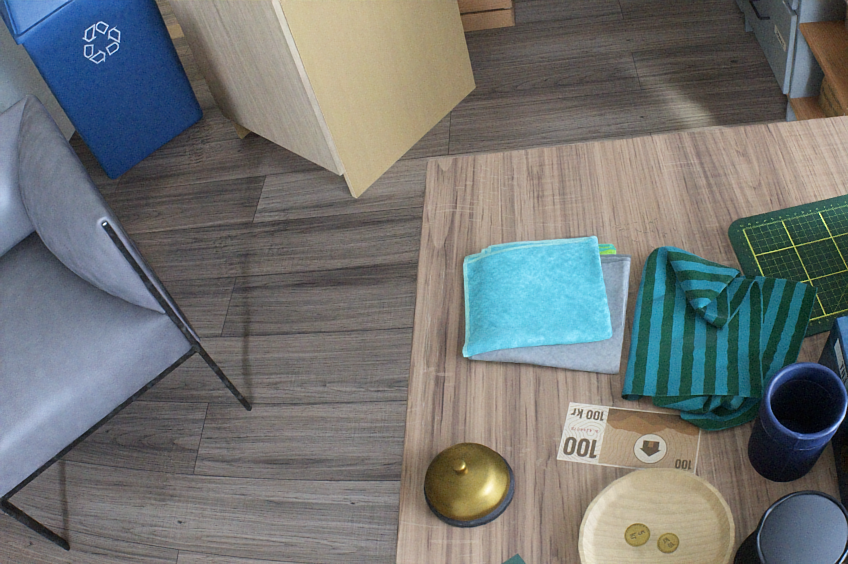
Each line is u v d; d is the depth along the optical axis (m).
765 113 2.161
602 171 0.926
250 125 2.328
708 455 0.635
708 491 0.596
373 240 2.076
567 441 0.676
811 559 0.454
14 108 1.613
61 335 1.368
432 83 2.304
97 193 1.339
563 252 0.821
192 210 2.306
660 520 0.595
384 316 1.879
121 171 2.495
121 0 2.203
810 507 0.486
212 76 2.273
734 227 0.819
